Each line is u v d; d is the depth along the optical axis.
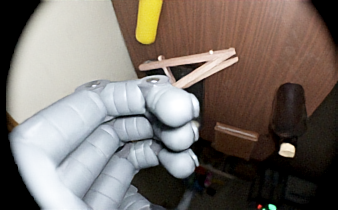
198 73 0.198
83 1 0.198
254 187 2.189
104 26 0.247
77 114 0.059
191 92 0.298
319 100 0.184
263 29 0.160
